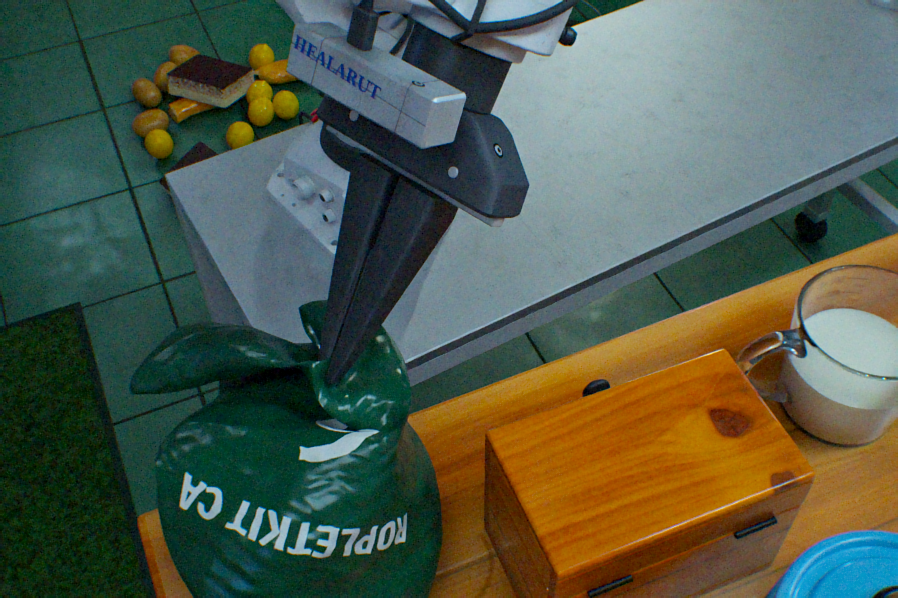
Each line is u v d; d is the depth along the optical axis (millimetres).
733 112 1245
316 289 1064
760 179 1166
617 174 1174
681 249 1134
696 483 589
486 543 704
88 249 2140
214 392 1895
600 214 1132
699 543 601
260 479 567
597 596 600
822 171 1177
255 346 589
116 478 1771
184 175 1182
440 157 505
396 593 610
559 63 1314
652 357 808
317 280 1072
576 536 568
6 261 2121
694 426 615
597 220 1126
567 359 808
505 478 603
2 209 2223
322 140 1043
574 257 1090
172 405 1877
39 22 2687
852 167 1212
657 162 1187
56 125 2408
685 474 593
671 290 2046
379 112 457
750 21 1370
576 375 797
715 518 584
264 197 1157
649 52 1327
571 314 2008
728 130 1223
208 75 2371
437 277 1073
